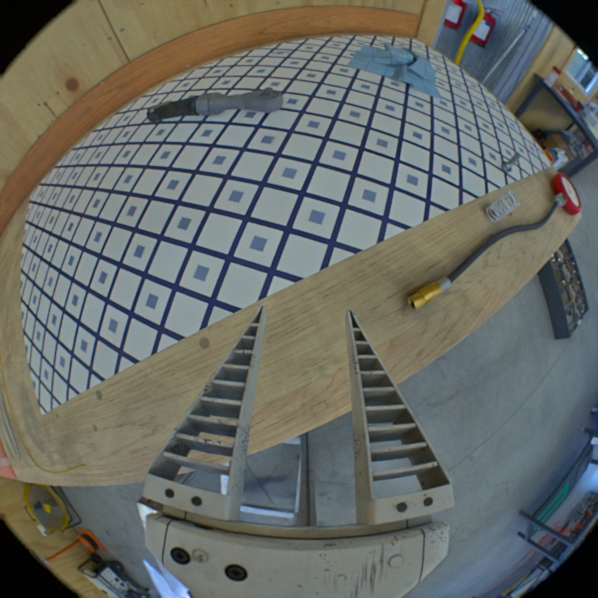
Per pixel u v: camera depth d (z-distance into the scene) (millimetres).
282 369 245
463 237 268
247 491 995
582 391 984
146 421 233
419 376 1093
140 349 248
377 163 286
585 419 917
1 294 269
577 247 1218
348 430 1055
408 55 308
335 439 1048
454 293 256
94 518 859
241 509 854
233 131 301
